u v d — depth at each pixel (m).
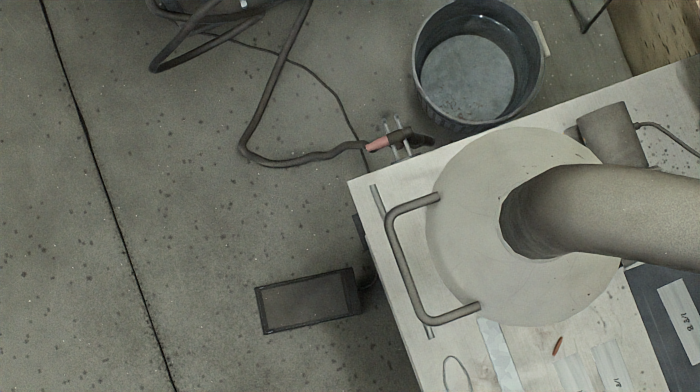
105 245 3.175
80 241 3.176
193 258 3.171
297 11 3.233
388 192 2.283
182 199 3.186
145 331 3.154
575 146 1.693
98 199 3.186
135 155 3.197
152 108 3.209
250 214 3.182
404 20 3.230
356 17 3.231
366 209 2.280
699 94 2.300
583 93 3.211
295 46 3.224
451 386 2.249
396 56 3.221
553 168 1.426
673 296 2.256
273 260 3.171
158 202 3.185
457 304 2.263
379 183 2.285
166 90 3.213
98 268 3.169
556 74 3.216
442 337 2.258
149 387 3.140
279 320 3.110
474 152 1.683
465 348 2.256
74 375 3.143
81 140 3.201
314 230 3.178
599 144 2.162
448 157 2.290
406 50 3.223
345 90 3.213
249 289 3.163
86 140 3.201
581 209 1.346
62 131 3.204
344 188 3.188
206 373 3.143
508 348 2.251
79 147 3.199
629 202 1.324
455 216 1.644
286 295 3.108
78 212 3.183
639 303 2.258
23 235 3.178
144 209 3.184
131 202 3.185
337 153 3.106
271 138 3.201
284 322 3.107
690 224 1.311
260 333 3.153
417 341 2.257
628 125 2.164
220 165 3.194
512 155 1.641
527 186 1.449
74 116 3.207
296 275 3.167
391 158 3.195
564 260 1.581
